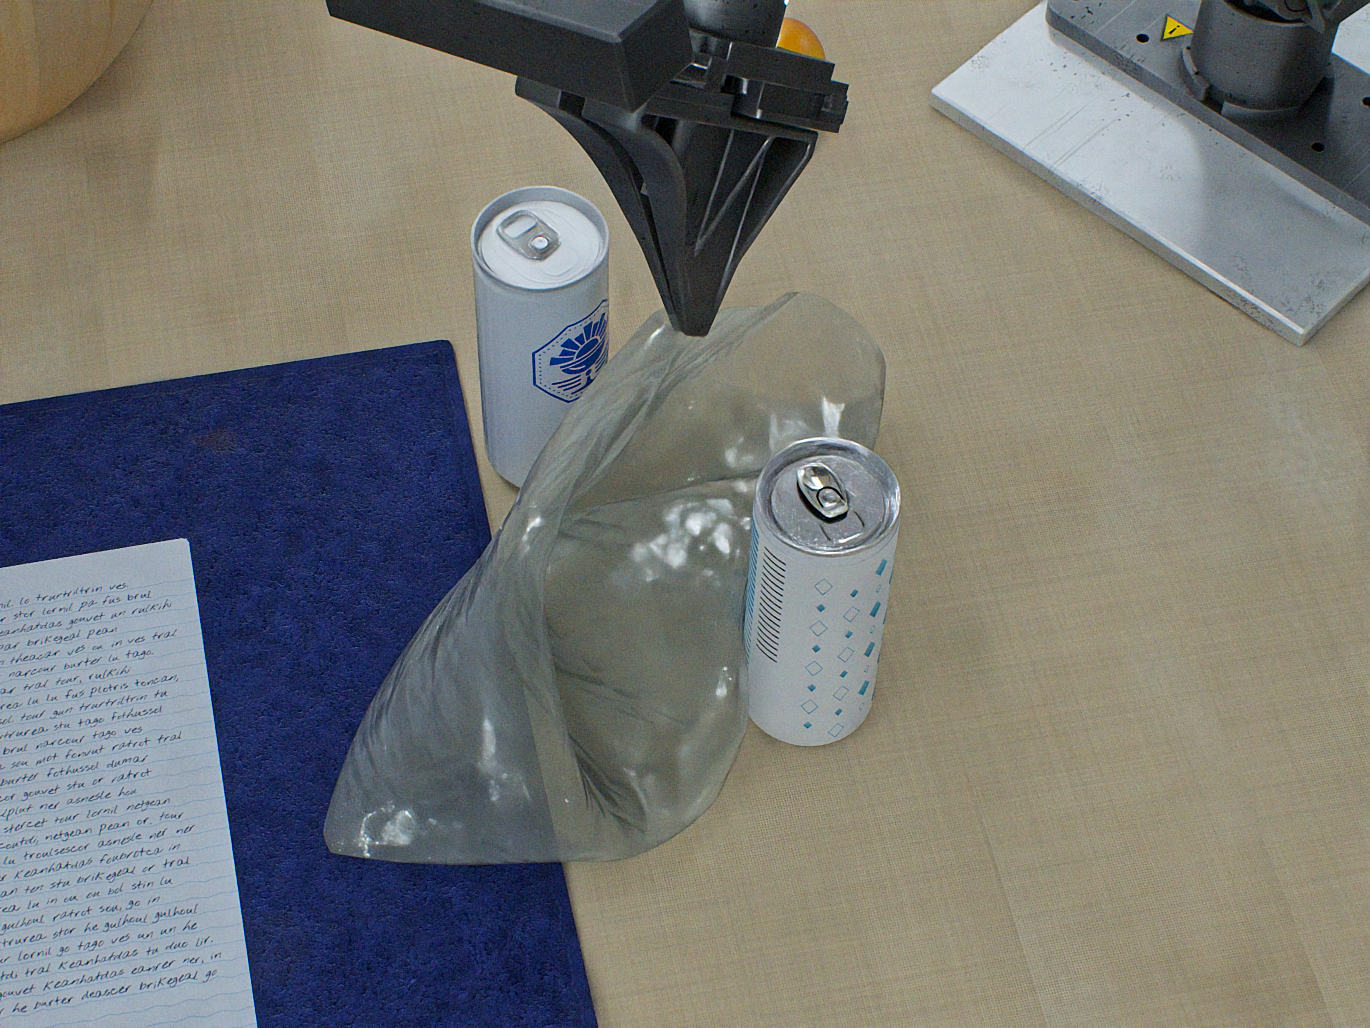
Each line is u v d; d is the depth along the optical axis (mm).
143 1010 987
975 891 1025
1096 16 1271
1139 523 1127
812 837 1038
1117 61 1262
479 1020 987
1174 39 1263
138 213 1219
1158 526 1126
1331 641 1094
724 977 1003
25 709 1061
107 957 999
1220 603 1104
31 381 1162
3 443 1137
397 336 1179
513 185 1232
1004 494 1134
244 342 1176
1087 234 1220
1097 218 1226
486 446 1125
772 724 1052
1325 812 1047
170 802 1037
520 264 1032
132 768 1046
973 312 1192
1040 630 1095
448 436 1143
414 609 1092
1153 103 1252
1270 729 1069
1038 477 1140
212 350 1173
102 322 1181
